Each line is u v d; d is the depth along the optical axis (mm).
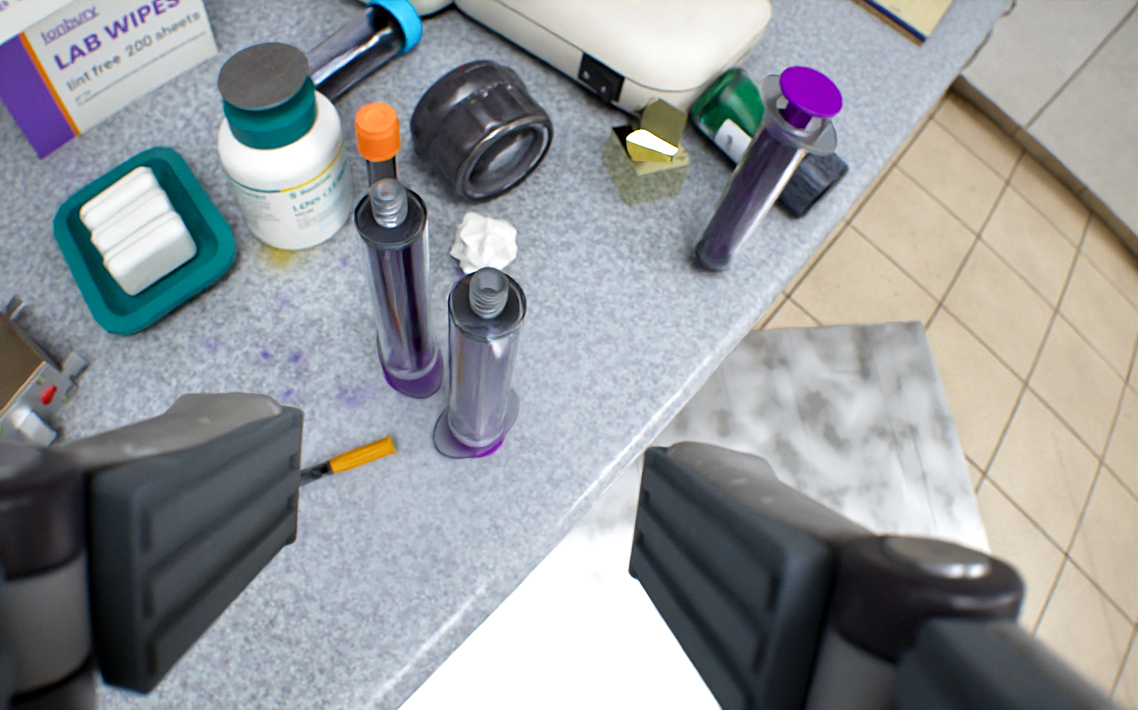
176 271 293
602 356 312
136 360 274
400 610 252
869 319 1469
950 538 419
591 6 338
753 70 414
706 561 54
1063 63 1516
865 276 1519
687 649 53
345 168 294
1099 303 1646
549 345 310
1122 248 1773
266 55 244
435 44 380
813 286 1480
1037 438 1416
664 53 337
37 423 239
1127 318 1647
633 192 340
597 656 358
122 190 275
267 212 278
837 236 1557
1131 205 1606
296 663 237
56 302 278
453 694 337
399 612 252
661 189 348
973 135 1832
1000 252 1643
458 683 340
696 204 358
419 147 308
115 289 282
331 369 289
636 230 345
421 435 283
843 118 410
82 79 295
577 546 382
